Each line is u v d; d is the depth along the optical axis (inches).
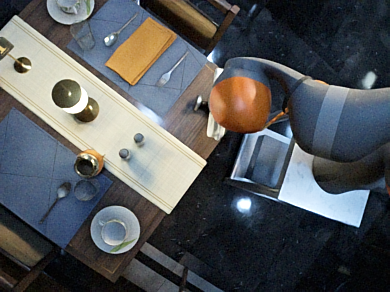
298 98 17.36
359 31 80.81
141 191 36.38
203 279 67.39
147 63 36.45
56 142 34.22
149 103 36.99
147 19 36.77
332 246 75.65
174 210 66.56
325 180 39.11
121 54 35.79
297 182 39.84
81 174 31.08
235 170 64.46
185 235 66.88
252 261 70.29
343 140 15.73
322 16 77.96
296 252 73.09
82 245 34.51
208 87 38.90
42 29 34.33
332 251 75.61
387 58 82.89
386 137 15.06
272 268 71.42
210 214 68.39
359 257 77.66
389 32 83.68
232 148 70.20
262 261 70.88
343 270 76.28
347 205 41.66
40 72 34.12
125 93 36.45
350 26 80.11
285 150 62.56
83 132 35.09
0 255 50.88
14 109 33.14
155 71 37.32
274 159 61.89
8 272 48.26
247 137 65.38
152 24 36.96
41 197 33.58
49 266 59.07
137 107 36.73
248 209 70.53
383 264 79.65
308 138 17.08
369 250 78.55
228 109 19.15
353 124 15.23
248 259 70.07
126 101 36.39
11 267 50.15
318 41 77.18
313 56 76.54
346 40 79.48
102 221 33.95
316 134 16.58
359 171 32.94
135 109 36.61
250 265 70.13
